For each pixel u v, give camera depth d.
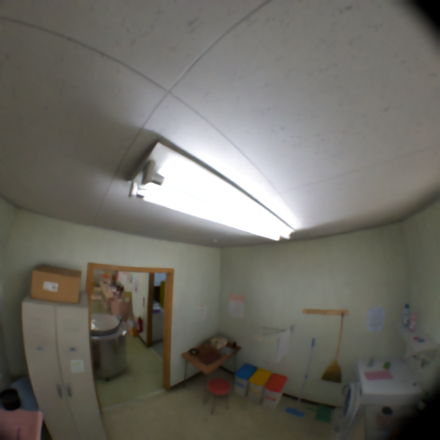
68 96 0.139
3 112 0.107
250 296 1.911
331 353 0.792
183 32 0.087
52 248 0.960
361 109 0.116
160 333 2.677
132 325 2.739
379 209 0.486
